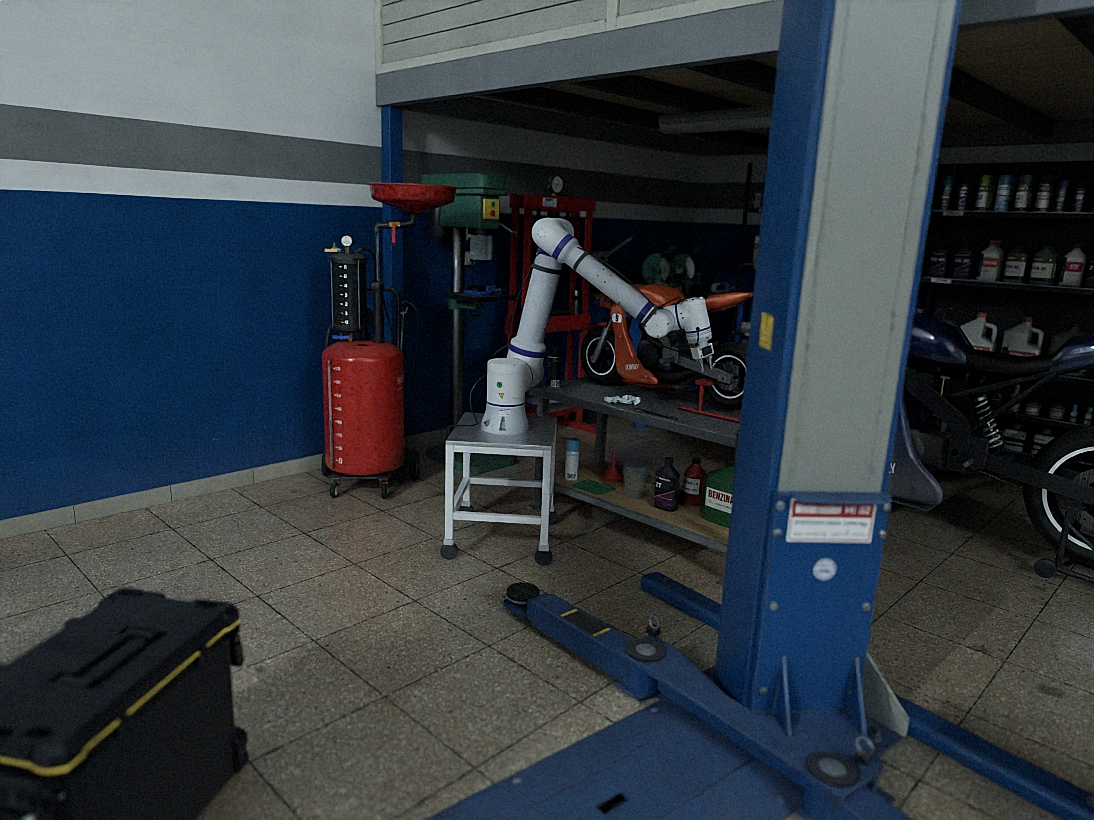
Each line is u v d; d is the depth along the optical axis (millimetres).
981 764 1928
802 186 1675
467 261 4503
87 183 3074
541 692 2221
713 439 2853
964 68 3094
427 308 4416
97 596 2670
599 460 3909
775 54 2449
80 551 3011
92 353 3208
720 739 1986
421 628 2542
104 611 1707
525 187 4779
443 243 4407
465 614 2643
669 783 1821
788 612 1882
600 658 2282
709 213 6058
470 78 3395
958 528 3600
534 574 2964
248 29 3404
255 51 3444
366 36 3815
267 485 3817
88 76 3006
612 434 4989
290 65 3570
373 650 2403
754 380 1957
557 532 3374
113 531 3208
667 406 3223
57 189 3005
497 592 2809
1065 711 2226
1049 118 4234
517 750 1974
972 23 2014
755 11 2426
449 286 4500
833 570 1860
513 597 2573
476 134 4425
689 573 3023
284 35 3523
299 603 2675
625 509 3268
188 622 1675
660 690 2166
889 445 1829
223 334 3590
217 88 3359
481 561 3059
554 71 3047
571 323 4816
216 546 3103
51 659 1520
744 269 5914
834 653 1917
